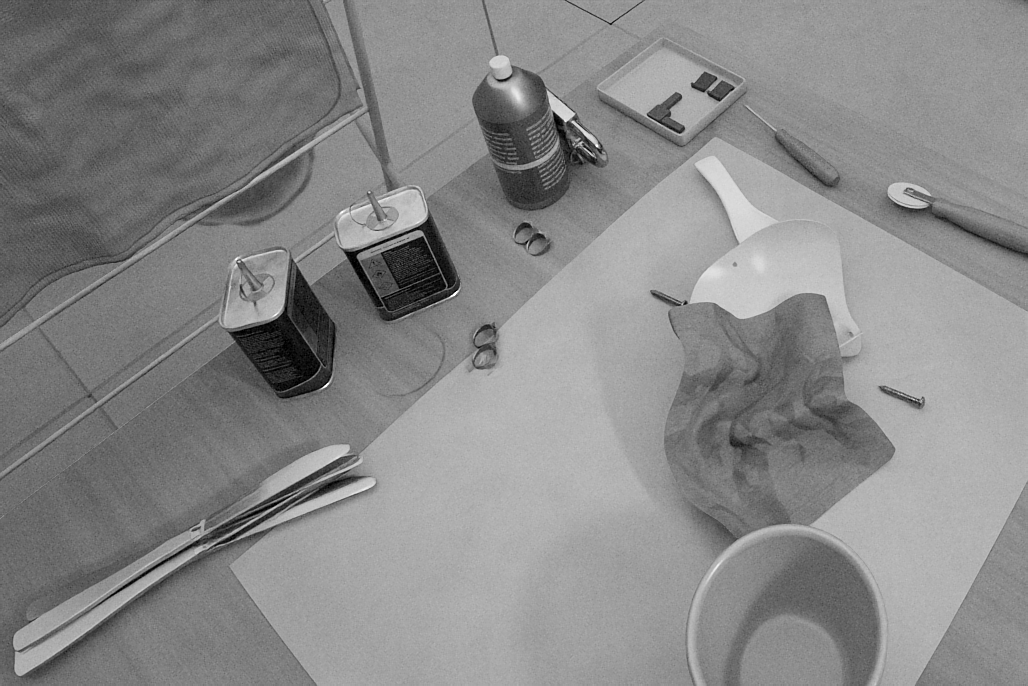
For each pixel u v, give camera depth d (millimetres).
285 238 1933
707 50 1074
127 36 727
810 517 668
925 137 2166
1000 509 675
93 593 610
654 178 923
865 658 564
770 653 595
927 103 2254
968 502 679
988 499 681
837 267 810
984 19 2506
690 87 1020
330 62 897
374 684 587
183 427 720
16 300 743
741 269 798
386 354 771
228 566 642
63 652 598
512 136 821
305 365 720
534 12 2526
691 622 528
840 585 584
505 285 825
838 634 600
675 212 889
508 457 703
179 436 714
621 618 619
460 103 2250
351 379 753
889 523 668
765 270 808
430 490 683
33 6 668
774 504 674
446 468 696
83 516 666
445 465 698
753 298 794
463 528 663
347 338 782
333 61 899
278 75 861
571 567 643
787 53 2396
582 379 754
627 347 776
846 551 558
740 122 984
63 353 1720
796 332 748
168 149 792
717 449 689
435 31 2463
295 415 729
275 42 845
